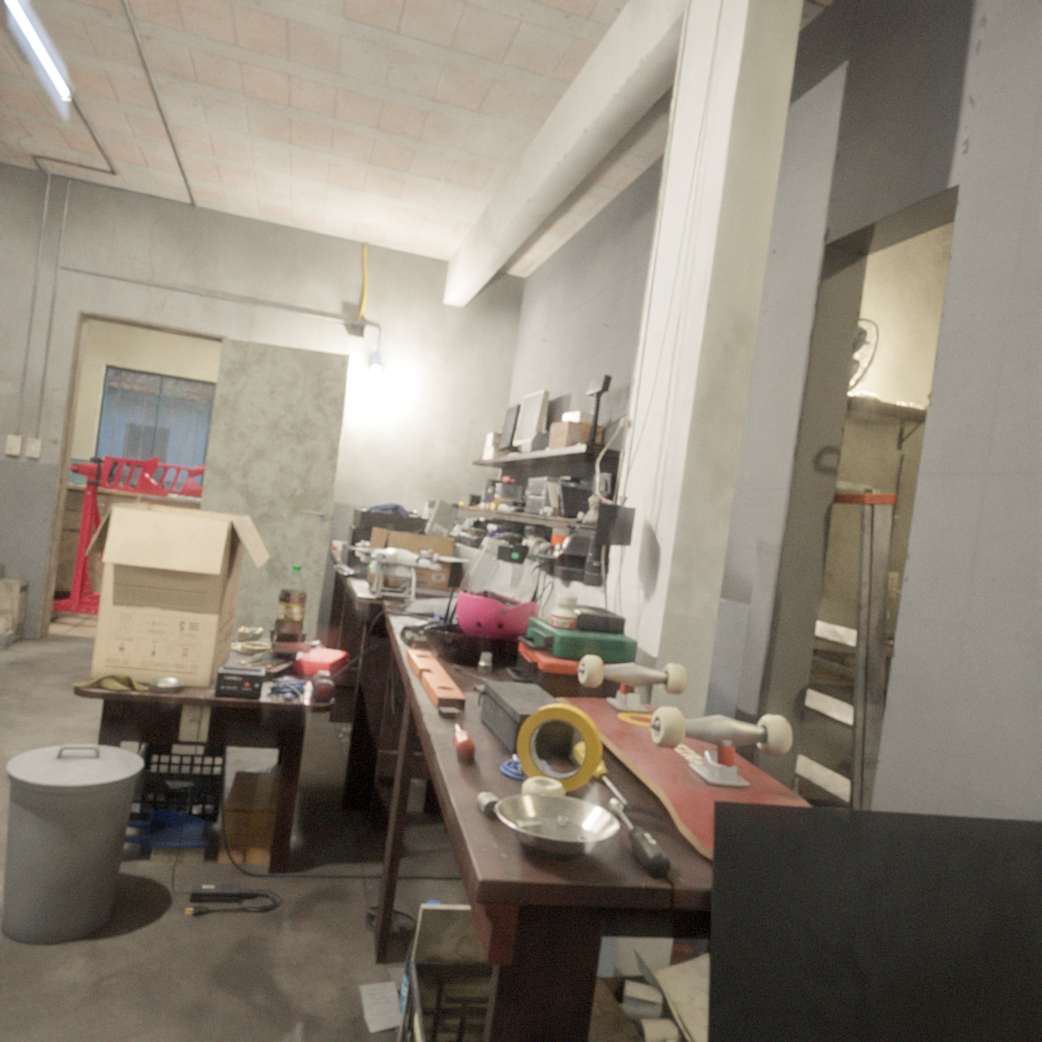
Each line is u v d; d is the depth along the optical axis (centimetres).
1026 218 173.4
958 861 94.4
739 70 186.3
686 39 217.3
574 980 91.6
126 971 192.0
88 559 612.2
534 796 98.8
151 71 356.6
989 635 169.1
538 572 281.9
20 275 506.5
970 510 177.9
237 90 365.8
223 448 536.3
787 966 87.3
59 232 511.0
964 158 192.7
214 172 468.7
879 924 90.7
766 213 189.9
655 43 239.3
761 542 254.7
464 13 286.3
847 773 355.8
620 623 181.1
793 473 243.1
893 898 91.6
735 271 188.5
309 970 202.3
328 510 535.1
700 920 97.5
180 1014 179.4
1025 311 170.6
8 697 390.0
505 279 588.1
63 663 467.4
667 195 216.4
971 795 168.4
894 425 375.6
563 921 91.0
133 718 236.6
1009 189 178.7
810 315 244.7
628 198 407.6
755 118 187.9
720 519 190.7
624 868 89.5
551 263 530.0
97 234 516.7
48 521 517.5
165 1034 172.4
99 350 826.3
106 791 201.2
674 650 189.3
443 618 251.0
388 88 345.8
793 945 87.9
